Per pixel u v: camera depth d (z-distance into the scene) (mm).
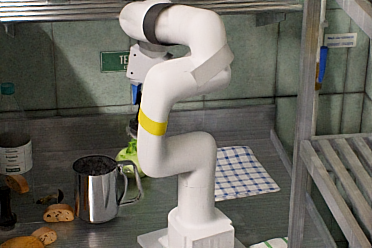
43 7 2072
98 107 2434
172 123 2474
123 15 1920
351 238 1389
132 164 2127
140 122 1794
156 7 1831
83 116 2424
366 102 2529
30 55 2338
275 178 2335
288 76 2482
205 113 2476
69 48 2346
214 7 2099
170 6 1847
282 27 2414
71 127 2431
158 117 1750
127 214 2167
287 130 2557
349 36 2455
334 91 2525
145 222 2138
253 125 2516
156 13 1817
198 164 1882
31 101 2395
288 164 2350
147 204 2211
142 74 2019
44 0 2108
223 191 2256
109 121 2441
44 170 2359
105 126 2446
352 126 2585
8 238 2071
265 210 2193
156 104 1735
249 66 2450
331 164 1575
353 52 2480
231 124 2504
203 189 1914
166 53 2002
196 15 1745
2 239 2067
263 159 2427
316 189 2661
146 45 1962
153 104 1739
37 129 2418
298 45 2445
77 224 2127
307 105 1626
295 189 1702
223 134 2514
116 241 2064
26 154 2113
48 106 2409
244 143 2510
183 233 1931
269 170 2370
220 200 2228
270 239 2079
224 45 1755
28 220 2138
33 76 2365
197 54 1753
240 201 2229
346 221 1409
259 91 2488
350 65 2497
